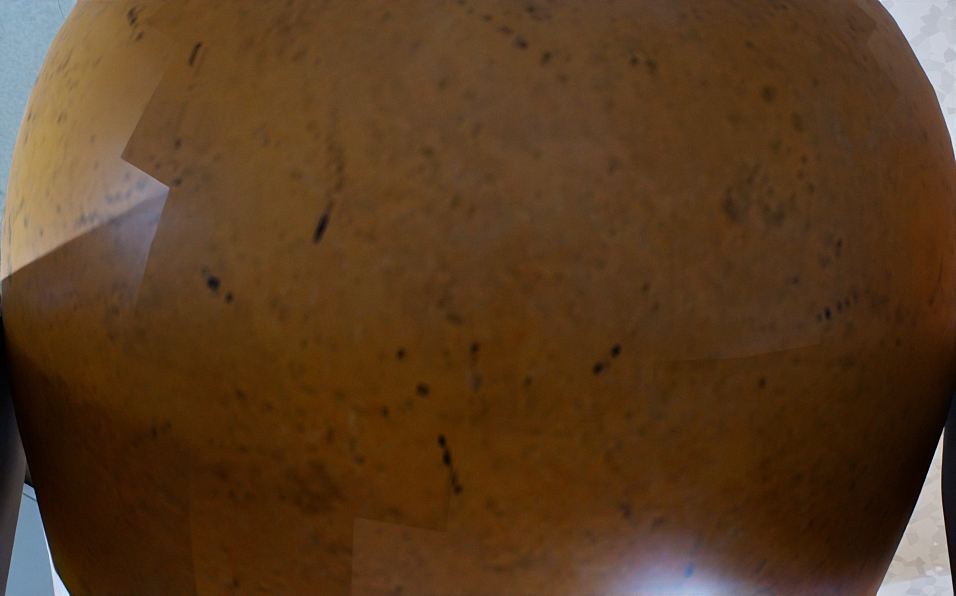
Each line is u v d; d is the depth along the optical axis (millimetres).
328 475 111
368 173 109
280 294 110
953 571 138
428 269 108
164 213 113
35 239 122
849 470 118
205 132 113
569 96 110
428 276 108
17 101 1488
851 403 116
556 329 108
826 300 114
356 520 112
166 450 115
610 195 109
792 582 120
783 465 115
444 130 109
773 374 112
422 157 109
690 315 110
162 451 116
